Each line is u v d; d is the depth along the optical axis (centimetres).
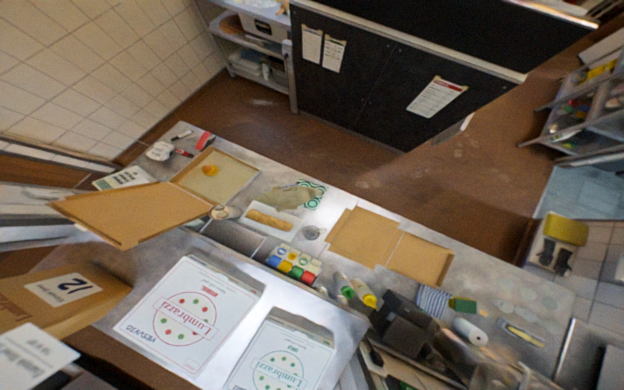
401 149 176.2
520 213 175.8
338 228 78.5
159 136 185.4
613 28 227.2
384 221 80.0
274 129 191.9
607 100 154.0
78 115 131.1
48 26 98.8
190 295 52.1
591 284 117.4
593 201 181.7
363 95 131.8
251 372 47.8
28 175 130.0
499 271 76.3
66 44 107.3
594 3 237.1
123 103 148.3
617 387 61.1
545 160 192.5
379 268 75.1
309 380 47.7
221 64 197.3
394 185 179.3
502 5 67.3
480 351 58.9
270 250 75.6
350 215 80.4
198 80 187.8
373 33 90.4
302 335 50.4
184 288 52.5
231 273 57.9
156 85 159.4
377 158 186.7
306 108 180.0
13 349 15.8
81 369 124.4
